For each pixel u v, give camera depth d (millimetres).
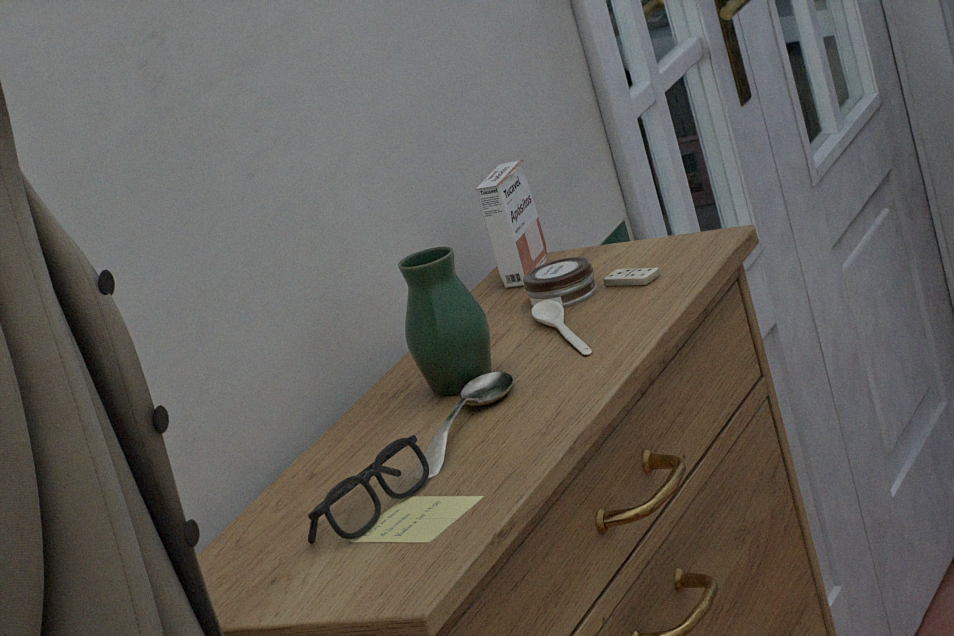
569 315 2324
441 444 2063
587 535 2074
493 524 1913
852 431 3714
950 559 4055
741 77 3464
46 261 1668
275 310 2203
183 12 2126
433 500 1988
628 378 2137
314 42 2310
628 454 2161
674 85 4652
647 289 2333
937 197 4152
